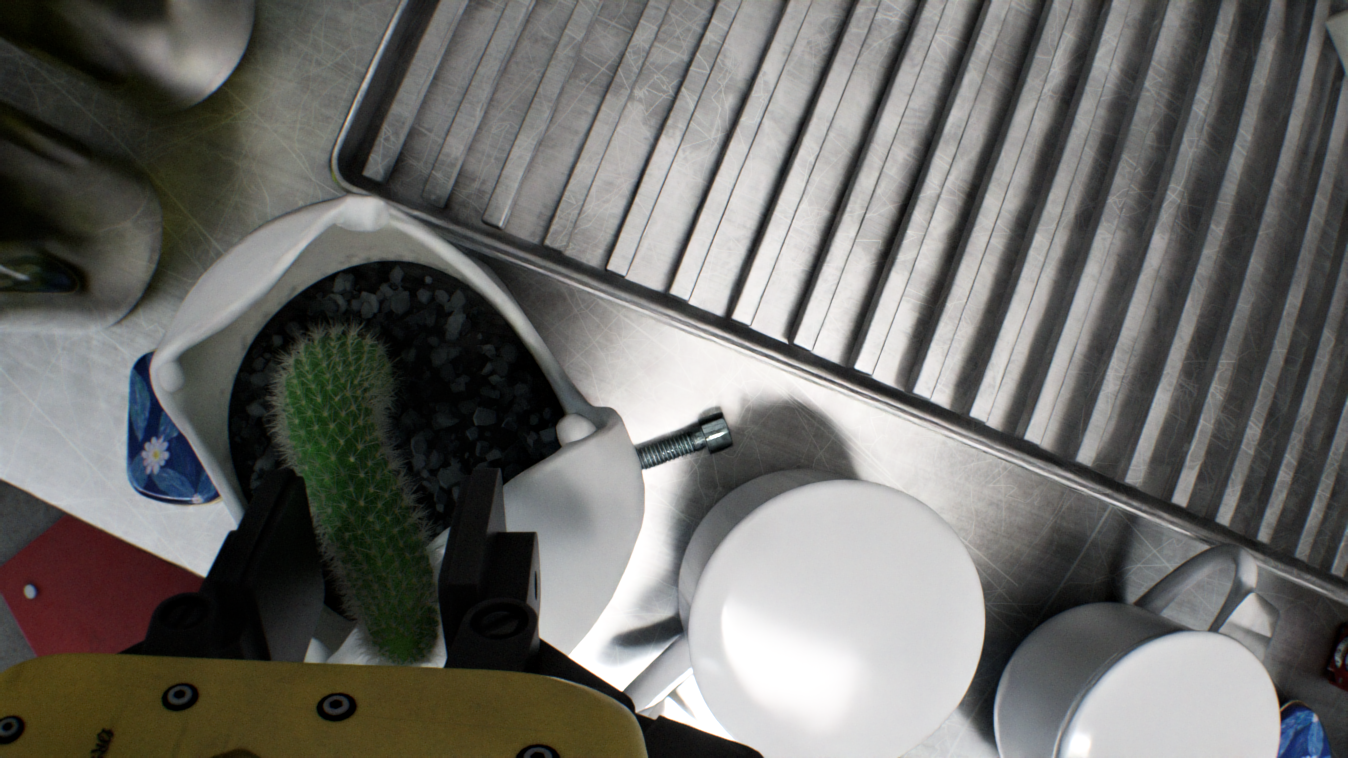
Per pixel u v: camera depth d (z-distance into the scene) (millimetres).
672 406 435
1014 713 420
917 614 355
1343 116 442
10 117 378
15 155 380
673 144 394
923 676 357
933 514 356
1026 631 466
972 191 433
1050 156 438
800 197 403
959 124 412
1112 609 428
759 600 346
